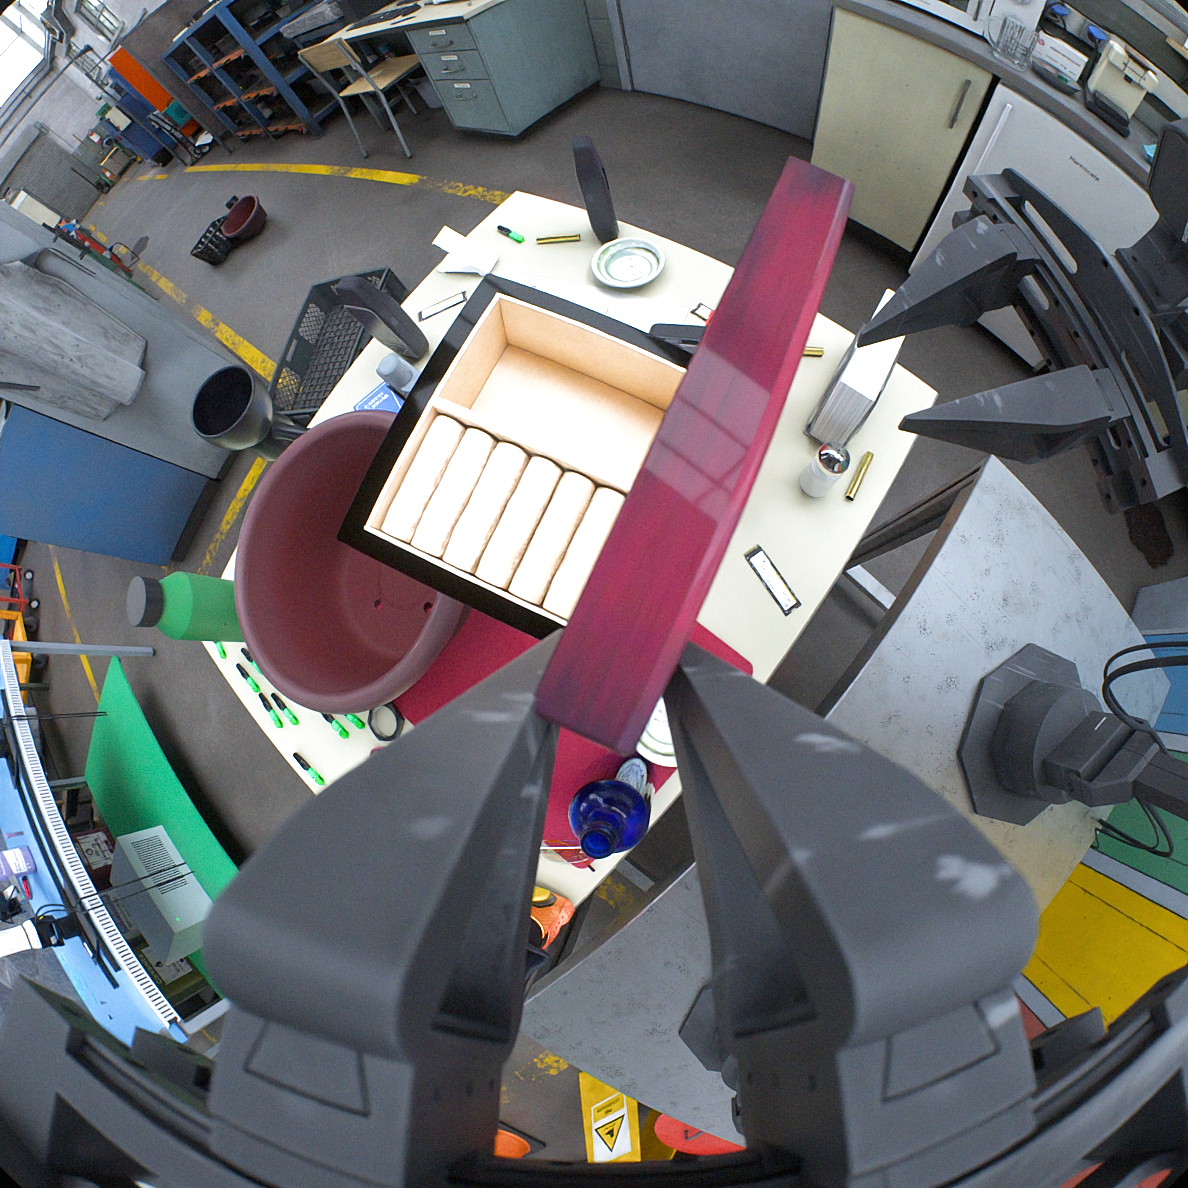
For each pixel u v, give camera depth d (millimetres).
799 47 882
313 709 392
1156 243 55
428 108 1740
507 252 596
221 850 1171
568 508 179
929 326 144
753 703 62
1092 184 409
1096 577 389
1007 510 424
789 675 1168
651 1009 433
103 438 989
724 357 70
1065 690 328
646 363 184
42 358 574
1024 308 125
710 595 500
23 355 535
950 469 1135
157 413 1144
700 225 1348
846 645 1149
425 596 538
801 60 939
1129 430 92
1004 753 368
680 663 77
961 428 128
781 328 70
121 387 844
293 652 448
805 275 70
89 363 713
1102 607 384
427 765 50
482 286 174
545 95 1388
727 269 536
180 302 1922
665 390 200
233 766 1444
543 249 586
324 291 1488
